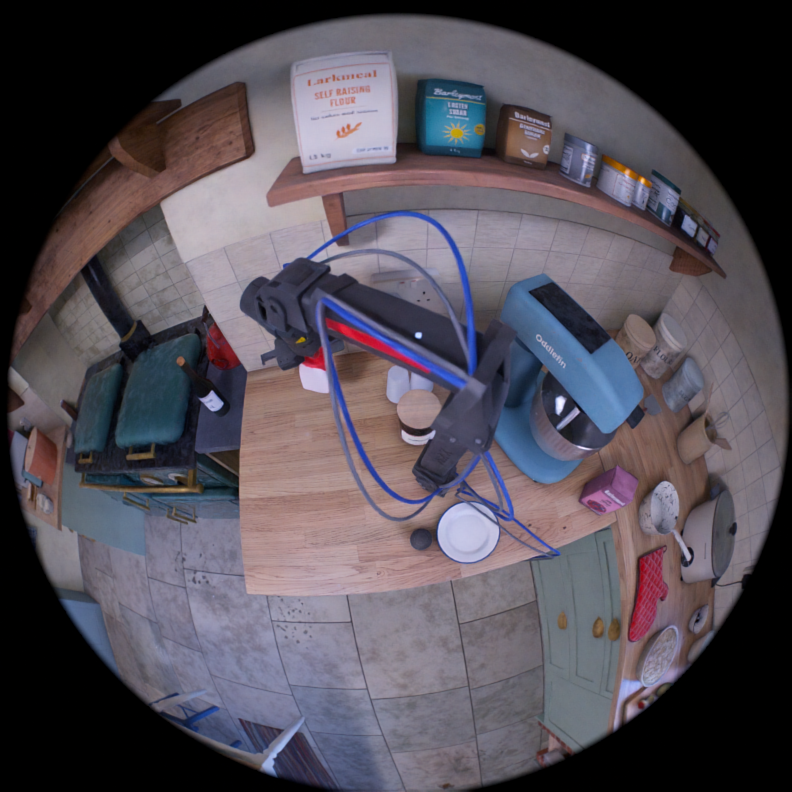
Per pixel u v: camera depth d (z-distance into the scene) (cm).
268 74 15.5
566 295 48.3
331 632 117.3
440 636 116.1
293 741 64.0
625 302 76.3
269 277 56.4
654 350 72.9
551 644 90.4
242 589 125.7
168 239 68.0
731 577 25.6
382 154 25.9
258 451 69.9
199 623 109.3
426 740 73.1
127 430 70.4
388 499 64.4
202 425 79.0
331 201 31.5
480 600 125.0
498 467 67.2
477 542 58.6
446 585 130.1
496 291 70.5
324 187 26.1
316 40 10.8
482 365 24.2
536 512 61.5
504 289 70.1
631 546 53.9
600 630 56.6
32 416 51.3
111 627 75.9
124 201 23.3
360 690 98.3
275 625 116.8
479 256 60.4
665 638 29.1
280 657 106.7
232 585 126.2
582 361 42.5
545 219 51.2
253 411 75.4
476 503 61.9
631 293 72.3
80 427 70.2
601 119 22.3
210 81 11.2
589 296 73.8
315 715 84.1
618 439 69.0
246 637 110.4
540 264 63.1
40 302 21.5
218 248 47.0
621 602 48.6
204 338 96.7
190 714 53.5
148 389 77.7
